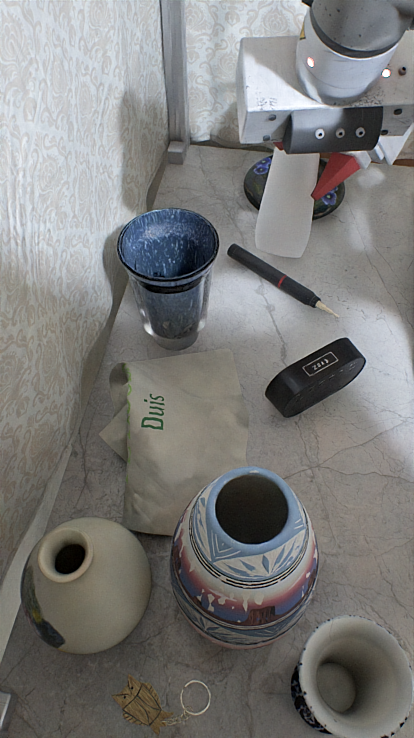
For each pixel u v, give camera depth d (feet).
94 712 1.826
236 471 1.399
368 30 1.081
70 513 2.188
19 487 1.987
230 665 1.895
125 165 2.611
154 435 2.145
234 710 1.825
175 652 1.919
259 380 2.510
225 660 1.904
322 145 1.407
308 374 2.253
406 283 2.811
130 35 2.499
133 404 2.171
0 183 1.561
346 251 2.935
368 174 3.268
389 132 1.494
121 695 1.841
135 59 2.620
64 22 1.829
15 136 1.639
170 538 2.130
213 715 1.818
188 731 1.795
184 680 1.873
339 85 1.256
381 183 3.224
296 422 2.393
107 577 1.578
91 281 2.410
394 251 2.931
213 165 3.328
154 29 2.769
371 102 1.356
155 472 2.103
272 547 1.298
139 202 2.889
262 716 1.815
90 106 2.169
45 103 1.749
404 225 3.036
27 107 1.664
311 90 1.326
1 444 1.787
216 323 2.687
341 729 1.426
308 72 1.273
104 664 1.901
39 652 1.923
